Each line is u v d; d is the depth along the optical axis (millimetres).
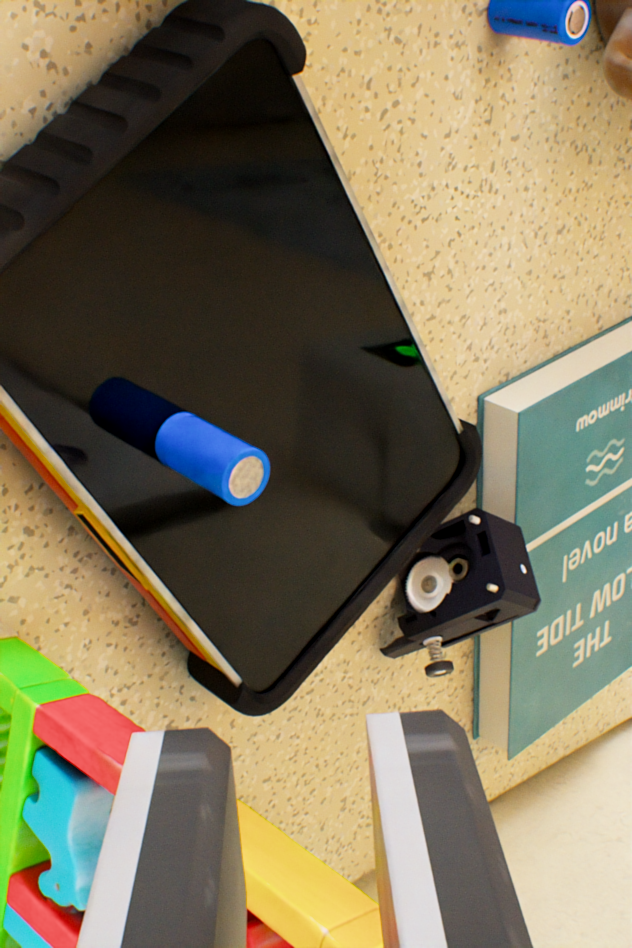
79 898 384
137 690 493
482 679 655
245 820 352
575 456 603
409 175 497
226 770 117
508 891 94
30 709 391
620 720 789
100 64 389
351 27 451
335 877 335
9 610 437
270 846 343
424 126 493
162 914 92
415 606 576
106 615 469
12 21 365
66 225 360
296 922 320
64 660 462
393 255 506
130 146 360
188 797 109
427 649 574
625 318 636
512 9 486
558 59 534
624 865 694
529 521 595
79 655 466
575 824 722
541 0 478
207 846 103
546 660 651
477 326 558
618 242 609
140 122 360
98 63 389
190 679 511
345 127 466
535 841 707
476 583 553
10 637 428
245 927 123
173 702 509
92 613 464
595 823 725
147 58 379
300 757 579
